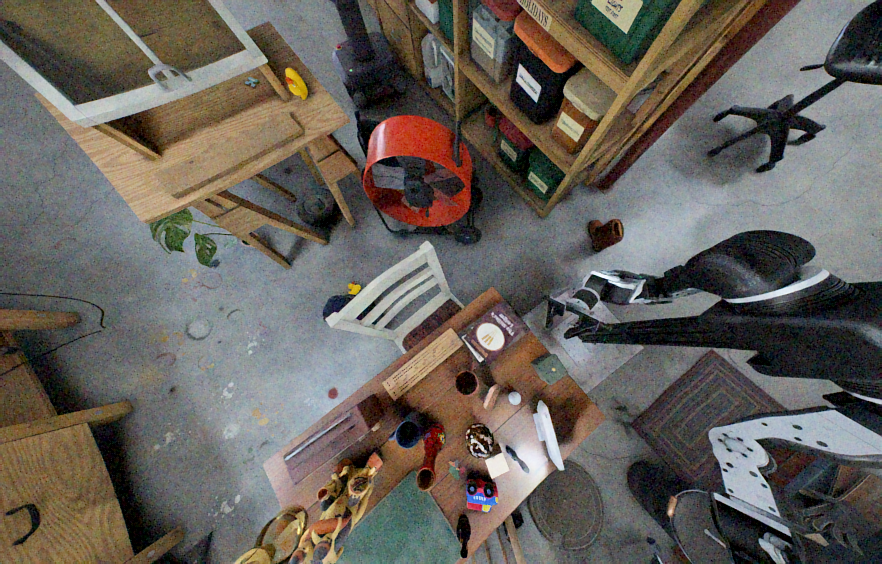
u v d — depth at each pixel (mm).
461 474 738
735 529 438
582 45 934
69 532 1167
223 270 1686
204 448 1435
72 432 1312
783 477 1297
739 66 2019
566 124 1205
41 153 1879
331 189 1394
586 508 1333
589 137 1203
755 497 426
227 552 1329
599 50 909
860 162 1804
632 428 1429
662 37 776
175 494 1391
